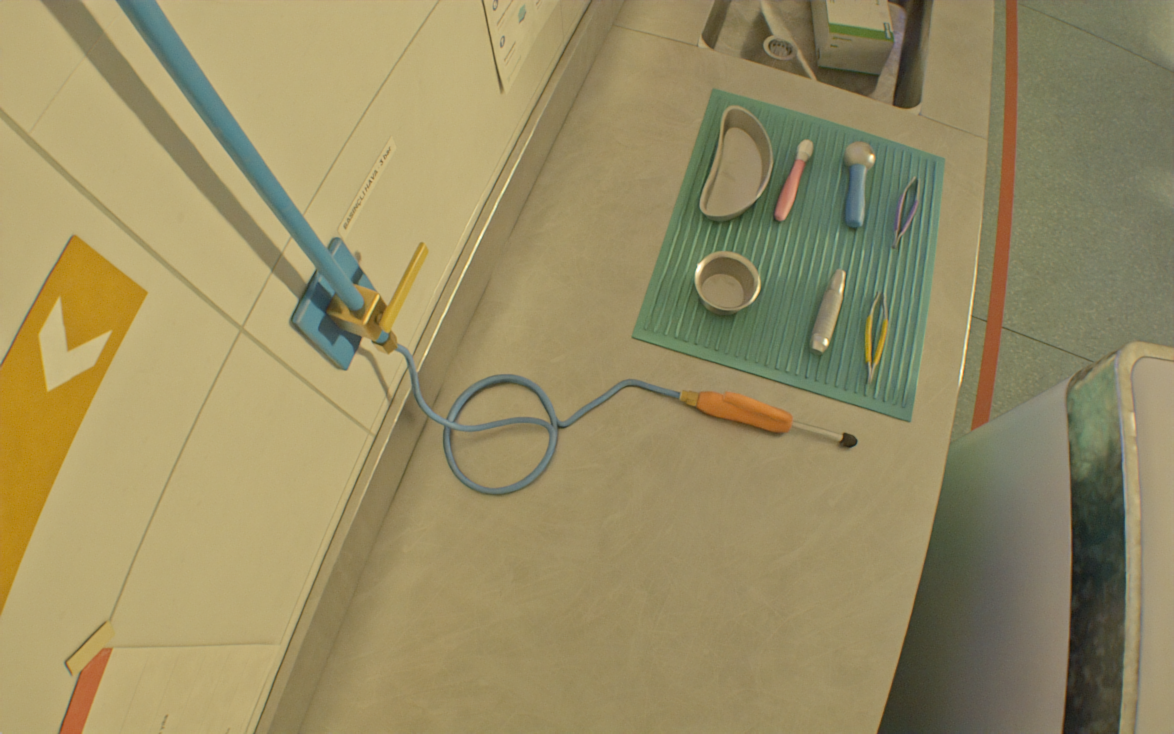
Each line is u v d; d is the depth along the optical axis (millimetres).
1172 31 2302
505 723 747
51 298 294
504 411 878
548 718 748
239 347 472
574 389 886
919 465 835
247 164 365
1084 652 724
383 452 766
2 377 276
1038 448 934
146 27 261
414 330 785
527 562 813
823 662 758
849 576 792
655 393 881
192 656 505
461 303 864
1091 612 730
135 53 296
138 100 310
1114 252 1928
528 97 887
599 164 1002
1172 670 630
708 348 895
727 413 846
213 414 463
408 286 587
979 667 976
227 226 417
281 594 646
